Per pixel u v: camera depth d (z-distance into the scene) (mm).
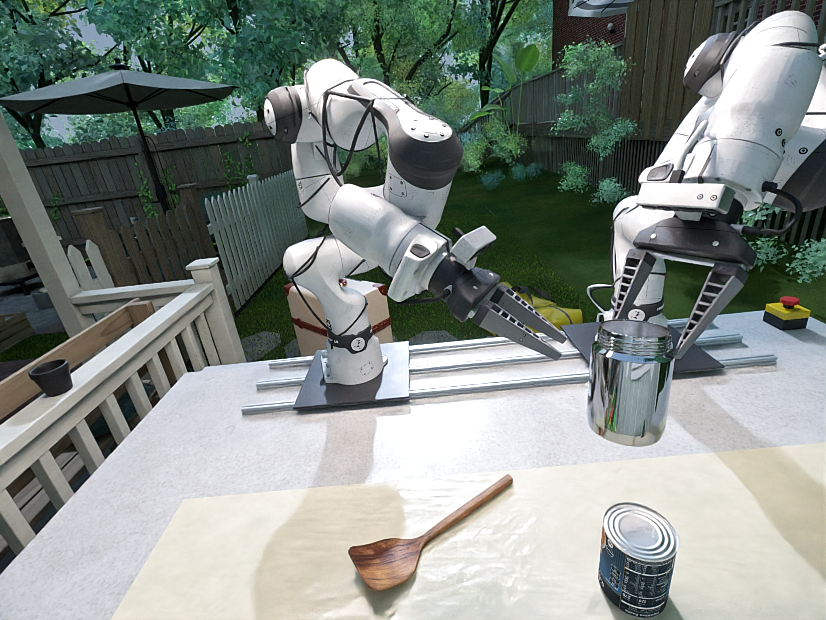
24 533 980
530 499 740
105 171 6371
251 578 663
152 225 2780
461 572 634
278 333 3376
